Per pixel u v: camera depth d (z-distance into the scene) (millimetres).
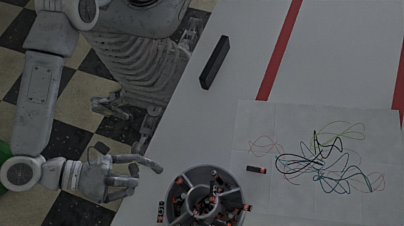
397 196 791
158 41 1356
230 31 1051
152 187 846
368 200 791
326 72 957
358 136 864
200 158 871
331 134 872
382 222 768
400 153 836
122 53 1204
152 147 895
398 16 1026
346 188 808
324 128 881
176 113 935
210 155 872
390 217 771
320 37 1014
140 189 846
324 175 826
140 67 1315
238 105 931
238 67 988
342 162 837
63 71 1923
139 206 827
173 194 808
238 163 856
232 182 818
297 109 911
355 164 832
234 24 1062
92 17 741
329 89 932
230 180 821
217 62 953
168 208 779
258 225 786
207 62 931
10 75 1940
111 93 1534
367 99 909
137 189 847
